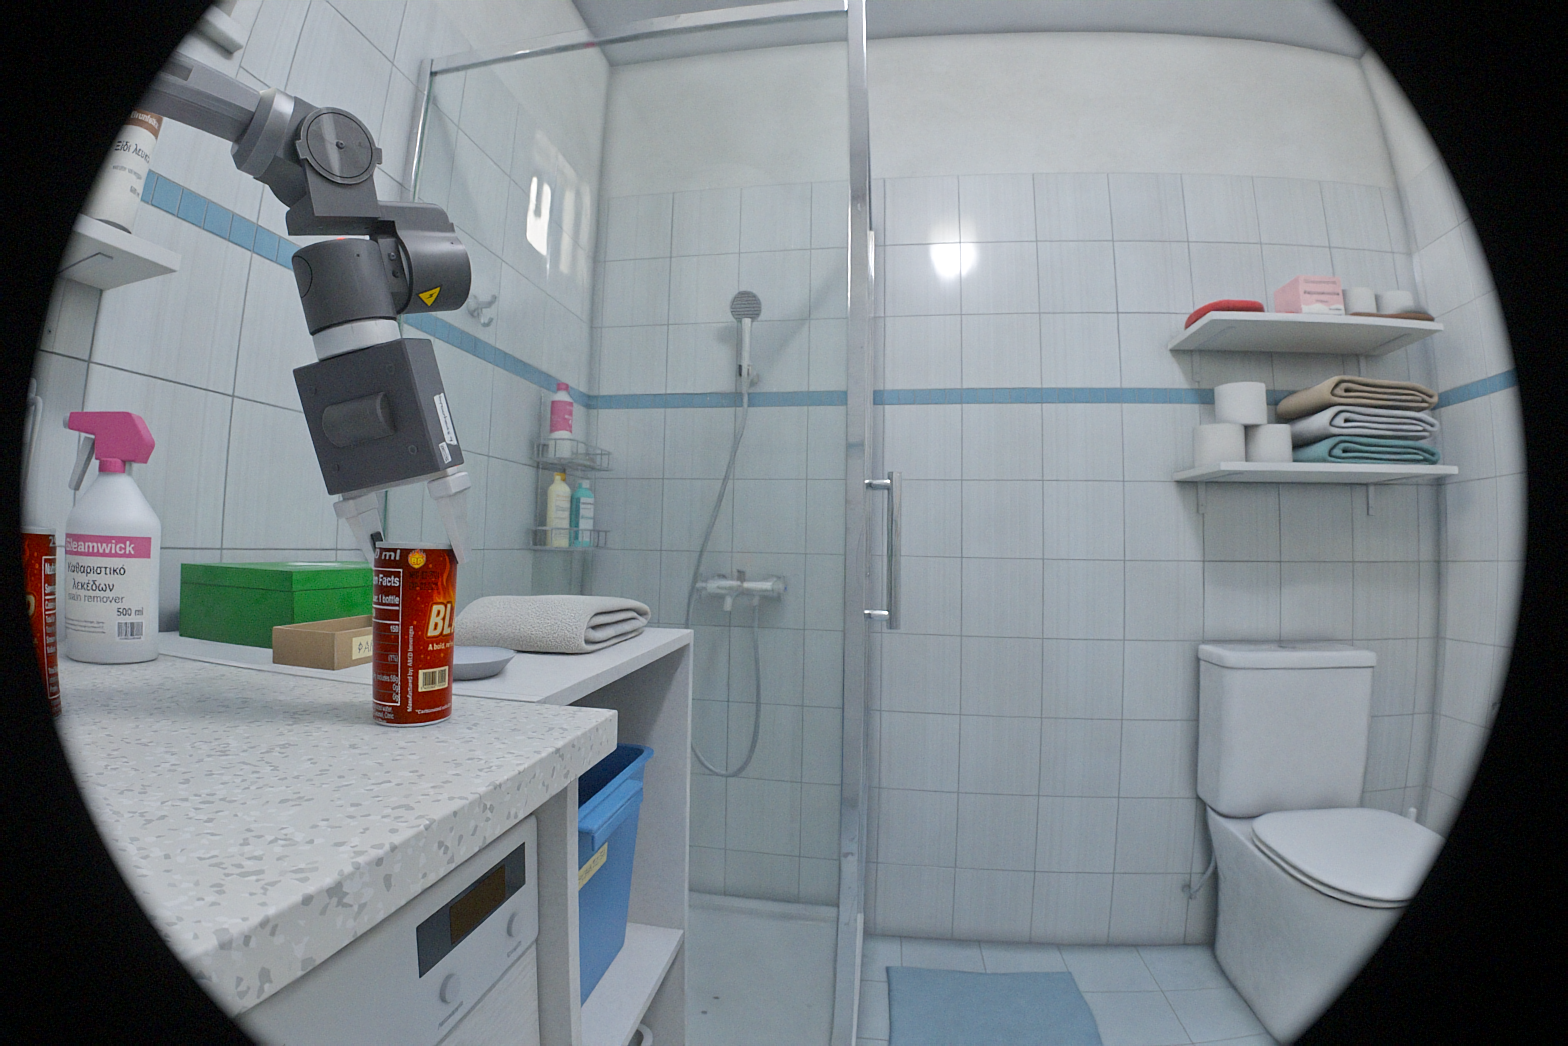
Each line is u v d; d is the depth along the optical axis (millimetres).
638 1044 848
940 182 1718
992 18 1666
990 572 1631
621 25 1019
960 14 1661
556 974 452
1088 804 1552
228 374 764
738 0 1643
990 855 1582
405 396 397
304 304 381
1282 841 1116
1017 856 1571
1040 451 1631
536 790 359
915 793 1623
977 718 1612
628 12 1682
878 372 1711
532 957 443
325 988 252
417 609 409
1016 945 1544
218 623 647
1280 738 1329
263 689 468
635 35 1016
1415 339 1350
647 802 899
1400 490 1471
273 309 828
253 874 204
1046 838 1563
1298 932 1031
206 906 176
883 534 1680
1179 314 1595
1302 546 1508
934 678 1636
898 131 1748
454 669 538
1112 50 1665
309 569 669
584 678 579
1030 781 1580
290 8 777
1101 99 1662
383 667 404
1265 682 1342
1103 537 1592
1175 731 1531
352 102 933
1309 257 1545
